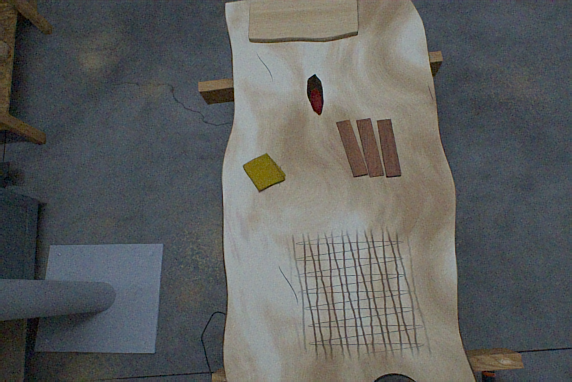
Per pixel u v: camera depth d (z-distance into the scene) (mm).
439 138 1017
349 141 1035
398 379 845
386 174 997
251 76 1125
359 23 1133
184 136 1968
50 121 2074
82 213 1920
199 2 2170
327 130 1056
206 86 1204
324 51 1121
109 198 1925
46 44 2207
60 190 1964
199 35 2114
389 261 948
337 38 1119
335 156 1034
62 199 1951
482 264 1664
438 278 926
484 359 911
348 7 1126
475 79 1882
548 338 1566
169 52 2106
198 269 1788
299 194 1017
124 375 1703
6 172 1860
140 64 2106
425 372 877
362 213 986
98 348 1731
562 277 1618
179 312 1747
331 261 963
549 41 1891
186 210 1867
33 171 2008
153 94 2050
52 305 1389
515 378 1543
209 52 2080
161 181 1919
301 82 1103
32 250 1788
